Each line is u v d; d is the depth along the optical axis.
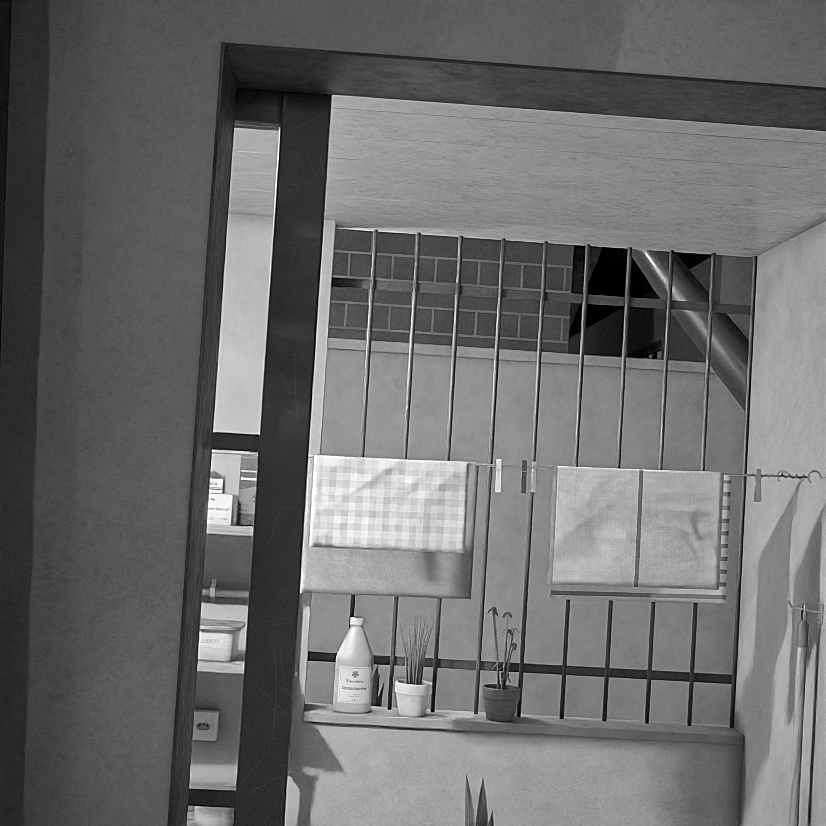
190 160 1.107
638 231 3.461
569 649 6.351
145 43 1.109
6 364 1.093
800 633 3.034
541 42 1.124
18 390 1.092
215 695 3.505
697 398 6.431
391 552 3.167
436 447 6.364
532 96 1.202
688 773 3.552
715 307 3.713
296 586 1.228
